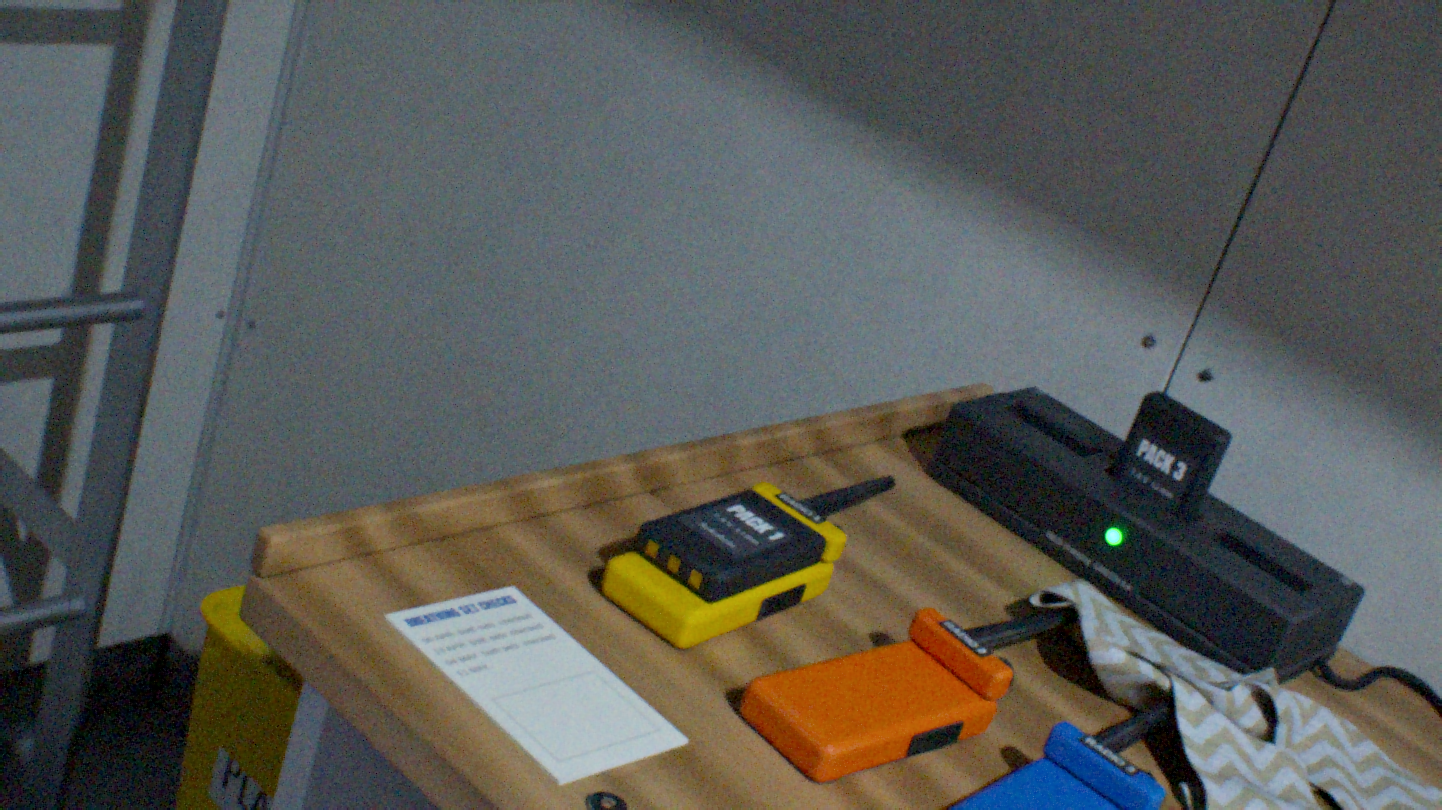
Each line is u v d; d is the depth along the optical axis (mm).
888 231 1381
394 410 1759
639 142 1527
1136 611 1144
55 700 1739
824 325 1428
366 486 1798
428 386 1725
